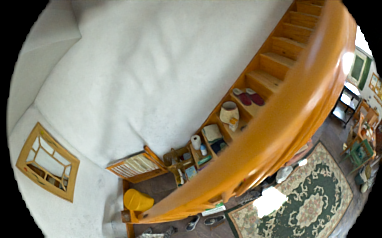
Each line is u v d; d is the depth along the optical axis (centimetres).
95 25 39.8
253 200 125.7
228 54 92.0
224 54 91.2
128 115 101.0
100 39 49.3
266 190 129.2
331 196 63.6
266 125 12.9
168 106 110.4
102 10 34.5
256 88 102.8
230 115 108.3
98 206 88.9
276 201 111.7
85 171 99.5
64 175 60.7
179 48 77.6
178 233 113.2
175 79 94.6
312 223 56.4
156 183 179.5
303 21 52.7
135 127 113.0
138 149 136.3
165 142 143.3
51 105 52.0
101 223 73.9
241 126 109.0
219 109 130.3
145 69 79.9
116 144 118.5
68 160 75.7
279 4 56.0
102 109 85.7
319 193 82.8
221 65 98.1
